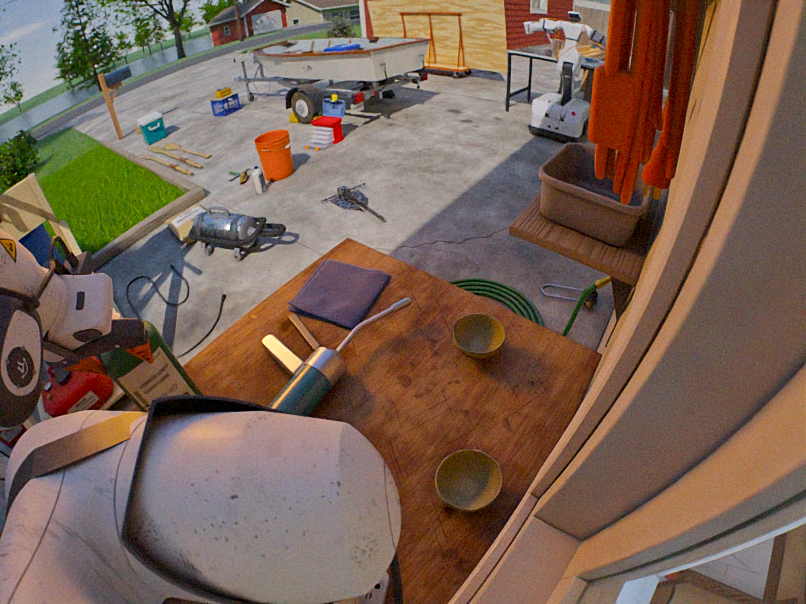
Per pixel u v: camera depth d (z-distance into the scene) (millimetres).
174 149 4193
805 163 64
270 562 121
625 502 205
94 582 95
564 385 595
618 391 200
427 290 777
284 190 2956
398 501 171
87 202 3293
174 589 119
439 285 786
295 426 168
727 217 94
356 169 3135
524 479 485
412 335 694
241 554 119
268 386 622
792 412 83
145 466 134
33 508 95
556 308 1888
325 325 720
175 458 139
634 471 183
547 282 2031
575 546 273
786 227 77
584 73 5121
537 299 1942
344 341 646
